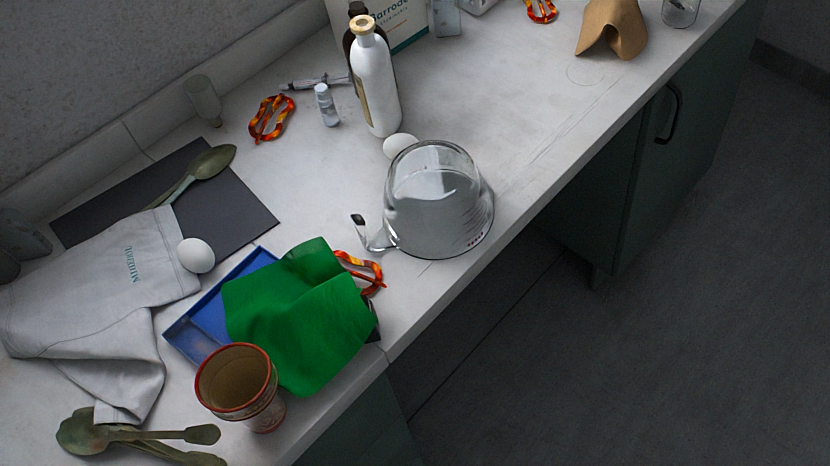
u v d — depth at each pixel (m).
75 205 1.049
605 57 1.236
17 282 0.970
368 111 1.078
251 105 1.167
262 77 1.205
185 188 1.053
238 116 1.153
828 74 2.391
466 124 1.144
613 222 1.694
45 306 0.932
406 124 1.144
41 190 1.007
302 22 1.230
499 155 1.107
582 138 1.128
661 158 1.585
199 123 1.144
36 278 0.974
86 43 0.963
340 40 1.196
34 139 0.976
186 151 1.104
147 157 1.103
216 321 0.930
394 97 1.086
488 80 1.202
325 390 0.885
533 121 1.148
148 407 0.859
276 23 1.186
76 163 1.029
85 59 0.974
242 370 0.827
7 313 0.931
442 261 0.995
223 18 1.116
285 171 1.087
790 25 2.368
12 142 0.954
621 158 1.505
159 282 0.964
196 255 0.949
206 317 0.934
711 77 1.559
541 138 1.127
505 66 1.222
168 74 1.091
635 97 1.180
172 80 1.102
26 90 0.933
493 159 1.102
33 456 0.837
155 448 0.823
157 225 1.017
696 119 1.652
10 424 0.859
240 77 1.185
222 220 1.029
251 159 1.101
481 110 1.162
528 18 1.295
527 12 1.286
